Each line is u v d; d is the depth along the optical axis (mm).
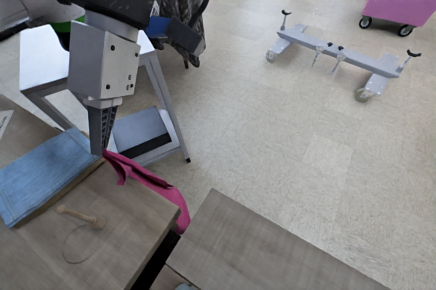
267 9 2616
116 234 360
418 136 1508
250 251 324
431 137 1502
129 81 295
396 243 1123
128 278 324
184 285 267
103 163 435
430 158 1407
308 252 322
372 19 2440
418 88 1785
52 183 403
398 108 1662
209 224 348
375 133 1529
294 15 2521
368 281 301
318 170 1370
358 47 2133
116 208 385
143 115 1242
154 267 444
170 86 1848
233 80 1879
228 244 330
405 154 1427
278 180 1336
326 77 1883
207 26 2410
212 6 2685
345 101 1713
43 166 425
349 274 306
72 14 617
